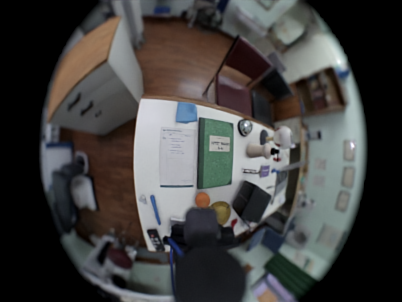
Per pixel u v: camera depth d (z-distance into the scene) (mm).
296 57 815
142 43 763
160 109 291
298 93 1037
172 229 137
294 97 1126
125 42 285
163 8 512
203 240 79
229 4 524
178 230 137
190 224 89
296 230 762
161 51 897
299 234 723
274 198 565
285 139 303
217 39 1228
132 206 816
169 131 302
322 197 548
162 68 928
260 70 513
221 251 52
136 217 823
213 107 360
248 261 865
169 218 299
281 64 948
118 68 272
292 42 2539
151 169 282
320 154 740
